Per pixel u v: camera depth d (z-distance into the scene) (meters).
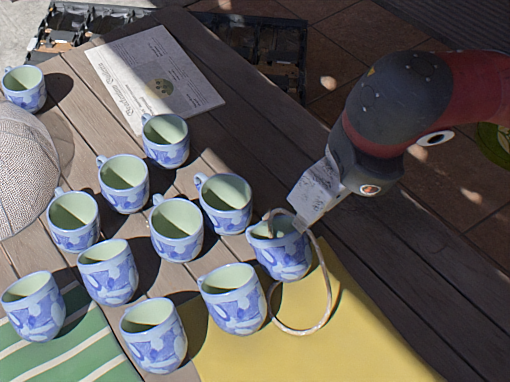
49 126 1.507
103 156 1.328
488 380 1.026
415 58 0.808
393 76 0.801
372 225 1.240
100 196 1.352
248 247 1.233
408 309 1.118
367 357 1.067
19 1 3.124
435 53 0.839
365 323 1.107
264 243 1.131
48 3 3.088
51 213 1.254
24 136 1.493
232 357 1.089
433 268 1.172
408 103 0.790
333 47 2.675
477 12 2.718
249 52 2.497
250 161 1.377
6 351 1.135
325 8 2.855
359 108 0.843
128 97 1.539
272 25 2.603
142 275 1.214
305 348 1.088
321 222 1.265
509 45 2.563
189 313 1.151
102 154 1.432
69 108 1.542
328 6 2.862
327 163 0.942
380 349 1.074
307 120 1.441
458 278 1.148
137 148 1.434
